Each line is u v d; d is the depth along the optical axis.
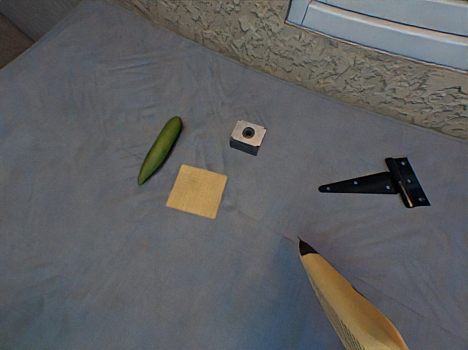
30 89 0.429
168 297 0.301
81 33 0.478
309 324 0.288
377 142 0.376
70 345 0.289
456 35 0.313
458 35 0.312
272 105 0.409
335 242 0.320
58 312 0.301
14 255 0.328
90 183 0.362
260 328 0.287
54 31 0.479
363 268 0.309
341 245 0.319
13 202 0.354
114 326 0.293
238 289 0.302
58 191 0.359
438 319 0.290
